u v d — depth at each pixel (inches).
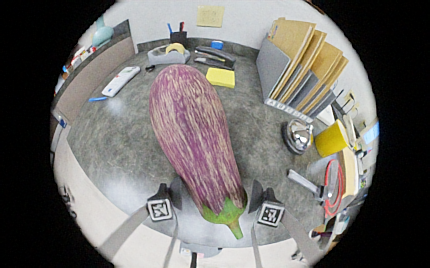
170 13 8.53
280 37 6.30
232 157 4.53
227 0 6.14
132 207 4.19
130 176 5.13
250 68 12.94
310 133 5.96
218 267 15.35
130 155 5.76
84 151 4.74
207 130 3.94
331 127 5.87
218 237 4.12
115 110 7.30
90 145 5.22
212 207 3.44
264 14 7.02
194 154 3.80
